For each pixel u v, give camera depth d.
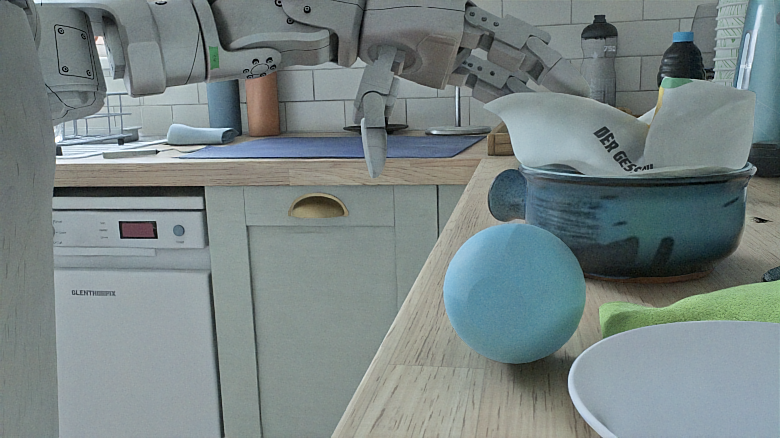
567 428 0.252
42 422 0.212
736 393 0.175
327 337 1.237
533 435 0.248
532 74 0.517
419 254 1.168
